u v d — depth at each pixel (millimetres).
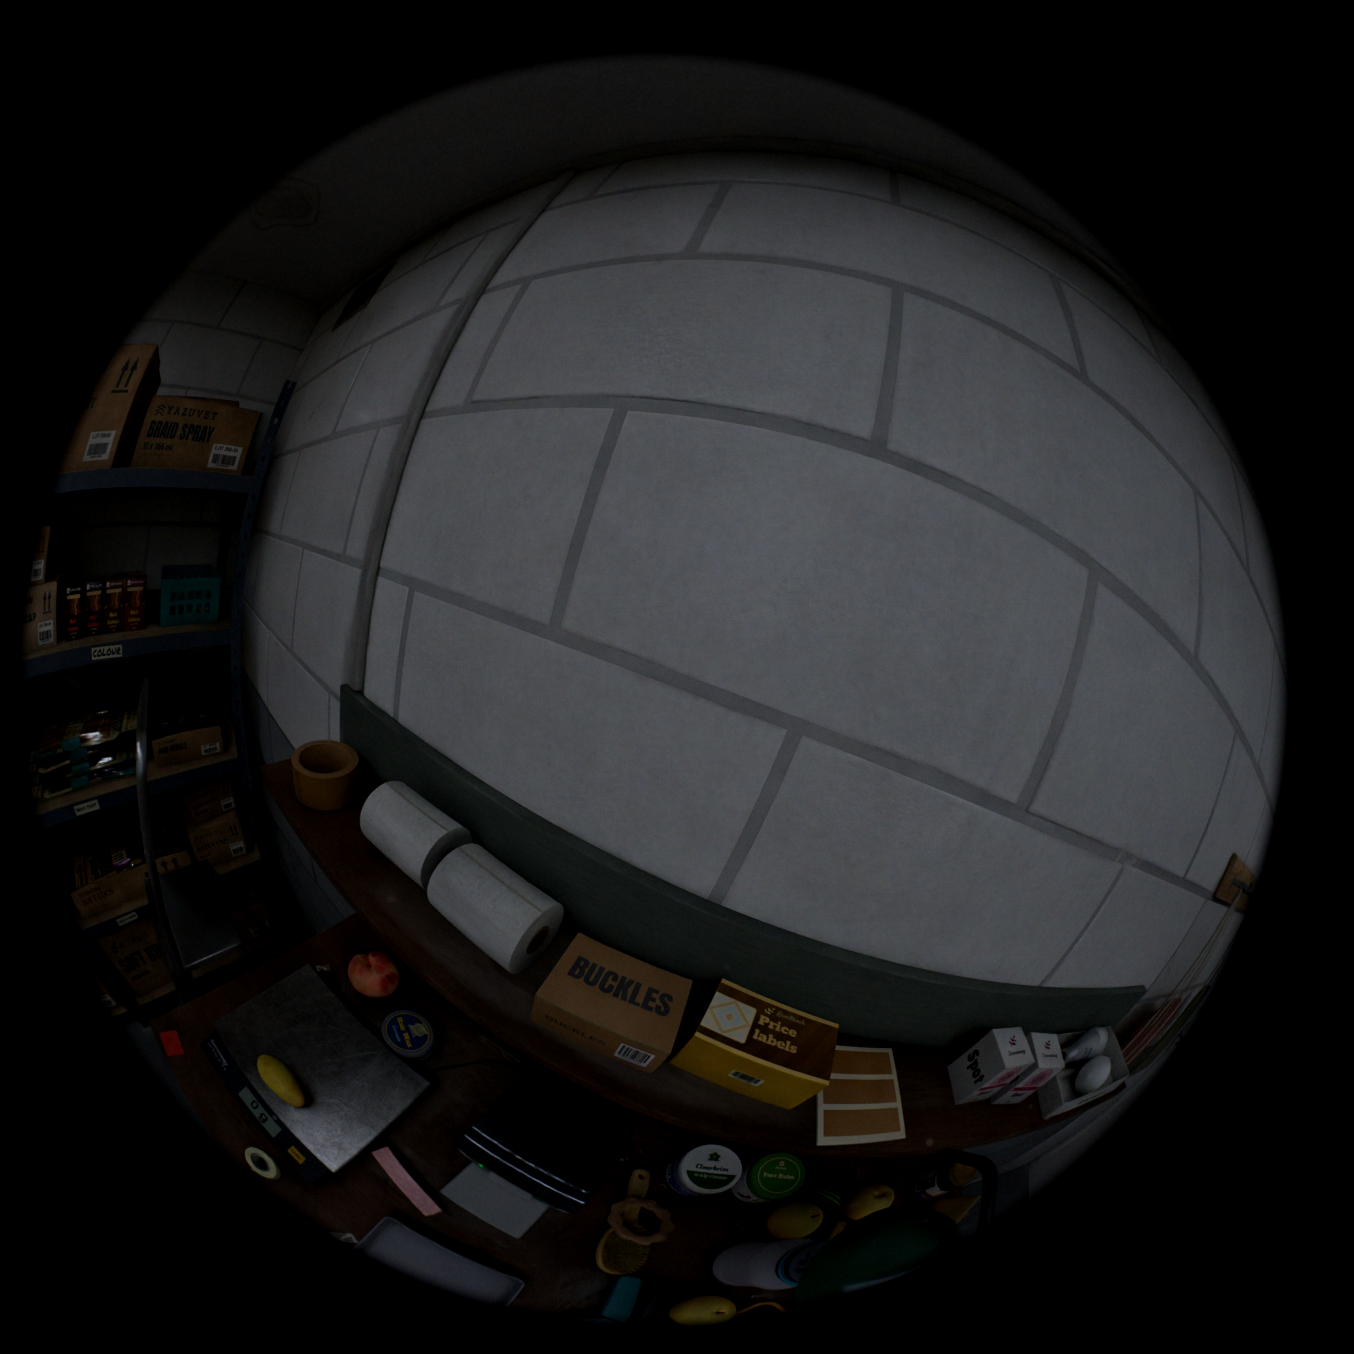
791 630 278
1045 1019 174
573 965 264
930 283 167
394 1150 169
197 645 502
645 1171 259
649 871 346
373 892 292
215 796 646
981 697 231
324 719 544
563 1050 218
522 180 253
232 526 720
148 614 399
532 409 328
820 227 186
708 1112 181
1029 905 217
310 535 521
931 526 229
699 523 291
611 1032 213
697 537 293
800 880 297
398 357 403
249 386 508
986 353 171
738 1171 242
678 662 311
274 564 613
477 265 333
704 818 320
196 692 693
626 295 276
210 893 407
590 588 329
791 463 260
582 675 342
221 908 403
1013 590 210
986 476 203
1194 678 110
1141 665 155
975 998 218
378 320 427
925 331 190
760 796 303
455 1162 198
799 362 240
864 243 177
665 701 319
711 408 273
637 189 234
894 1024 251
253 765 869
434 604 399
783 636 281
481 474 358
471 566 374
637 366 286
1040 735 212
